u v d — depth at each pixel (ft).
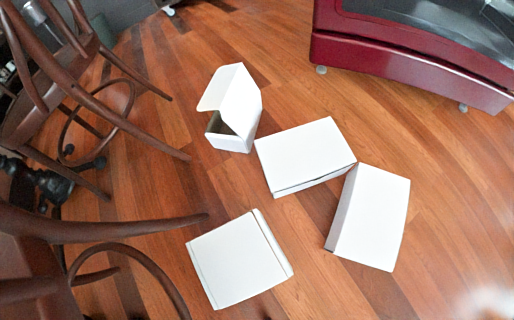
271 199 1.742
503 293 0.673
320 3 1.326
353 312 1.128
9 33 0.355
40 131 3.228
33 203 2.144
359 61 1.718
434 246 1.218
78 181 1.501
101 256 1.629
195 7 4.637
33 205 2.128
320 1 1.308
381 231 1.143
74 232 0.539
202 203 1.816
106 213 1.893
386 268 1.008
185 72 2.917
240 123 1.654
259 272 1.144
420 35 1.153
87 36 1.140
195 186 1.916
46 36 3.456
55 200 1.799
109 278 1.497
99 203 1.973
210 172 1.969
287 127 2.098
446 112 1.856
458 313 0.807
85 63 0.956
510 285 0.670
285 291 1.326
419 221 1.371
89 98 0.991
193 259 1.236
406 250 1.281
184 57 3.173
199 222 1.726
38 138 3.100
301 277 1.365
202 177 1.954
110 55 1.539
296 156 1.540
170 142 2.246
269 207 1.708
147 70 3.213
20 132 0.687
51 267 0.327
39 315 0.202
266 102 2.318
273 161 1.549
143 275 1.506
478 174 1.390
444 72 1.308
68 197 1.929
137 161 2.190
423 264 1.172
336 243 1.181
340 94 2.224
